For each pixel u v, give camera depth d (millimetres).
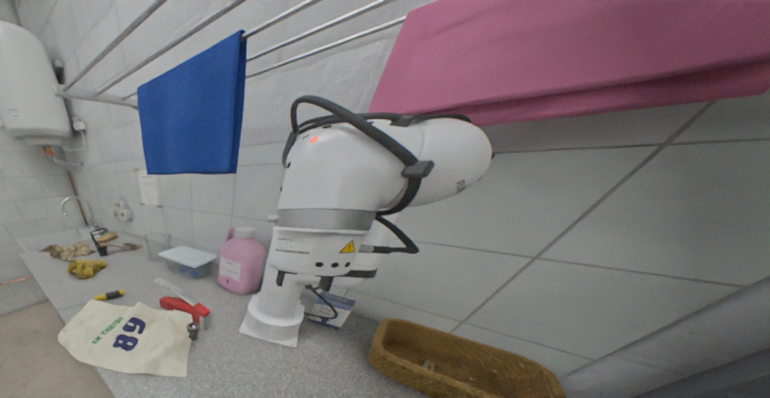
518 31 247
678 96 217
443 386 357
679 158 253
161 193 996
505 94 270
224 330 563
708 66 197
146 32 690
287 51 466
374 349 425
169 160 547
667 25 203
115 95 569
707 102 233
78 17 883
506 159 333
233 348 505
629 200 283
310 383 417
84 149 1380
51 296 757
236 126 407
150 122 532
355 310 599
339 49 410
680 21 199
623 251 300
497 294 400
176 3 585
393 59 318
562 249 333
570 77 241
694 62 200
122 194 1270
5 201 1575
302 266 201
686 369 308
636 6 207
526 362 368
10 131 1148
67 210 1861
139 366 460
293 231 192
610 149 278
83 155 1430
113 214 1338
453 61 285
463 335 460
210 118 419
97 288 796
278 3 443
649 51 212
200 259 804
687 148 248
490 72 269
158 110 501
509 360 383
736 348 279
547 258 346
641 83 223
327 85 444
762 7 176
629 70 221
